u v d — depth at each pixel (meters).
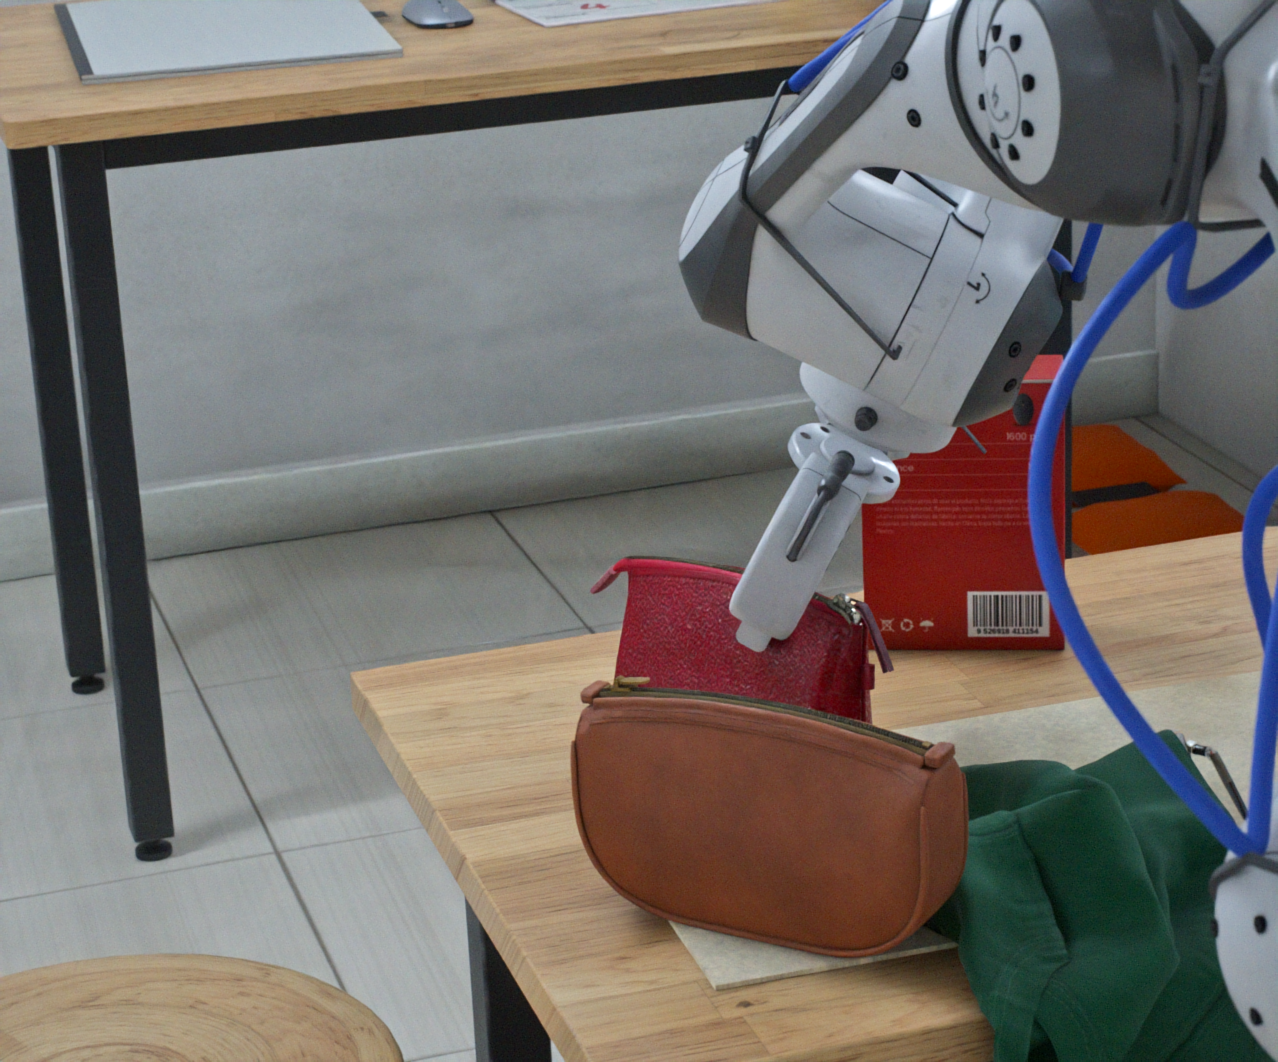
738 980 1.498
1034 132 1.112
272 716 3.407
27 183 3.294
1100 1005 1.464
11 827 3.166
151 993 1.732
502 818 1.689
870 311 1.486
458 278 3.916
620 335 4.006
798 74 1.470
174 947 2.900
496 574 3.794
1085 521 3.756
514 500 4.018
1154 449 4.133
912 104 1.330
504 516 3.996
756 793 1.510
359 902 2.970
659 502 4.019
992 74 1.129
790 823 1.501
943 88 1.313
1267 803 0.975
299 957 2.869
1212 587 1.968
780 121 1.450
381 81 2.861
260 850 3.088
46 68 2.986
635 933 1.555
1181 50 1.074
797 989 1.493
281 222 3.824
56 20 3.228
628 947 1.541
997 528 1.857
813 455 1.642
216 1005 1.716
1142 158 1.091
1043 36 1.102
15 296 3.752
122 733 3.025
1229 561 2.010
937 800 1.467
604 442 4.032
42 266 3.325
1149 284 4.219
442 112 2.938
